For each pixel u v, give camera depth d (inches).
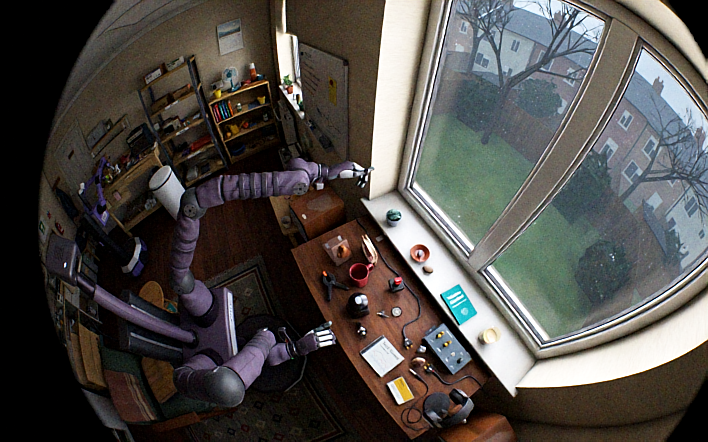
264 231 80.25
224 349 23.59
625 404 7.53
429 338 32.96
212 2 37.49
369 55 25.30
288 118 78.47
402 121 35.55
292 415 44.04
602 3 4.89
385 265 41.99
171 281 20.01
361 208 54.43
